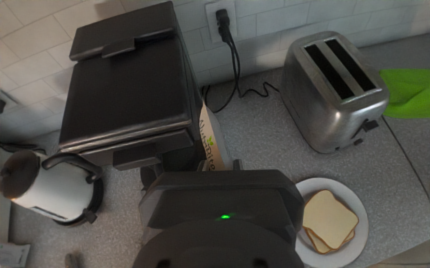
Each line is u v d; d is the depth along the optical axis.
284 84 0.630
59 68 0.561
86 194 0.578
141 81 0.350
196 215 0.128
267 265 0.077
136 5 0.476
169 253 0.082
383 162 0.564
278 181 0.155
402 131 0.594
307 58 0.518
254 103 0.705
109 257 0.548
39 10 0.422
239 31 0.601
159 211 0.133
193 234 0.088
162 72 0.353
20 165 0.450
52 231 0.598
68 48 0.520
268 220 0.121
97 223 0.594
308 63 0.509
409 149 0.568
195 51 0.626
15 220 0.627
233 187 0.154
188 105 0.331
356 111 0.438
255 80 0.747
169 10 0.403
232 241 0.083
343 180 0.559
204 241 0.083
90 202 0.592
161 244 0.089
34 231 0.603
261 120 0.673
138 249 0.549
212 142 0.218
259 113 0.686
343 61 0.536
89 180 0.588
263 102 0.702
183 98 0.324
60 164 0.530
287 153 0.615
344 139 0.524
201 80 0.731
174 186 0.156
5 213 0.608
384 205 0.515
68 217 0.556
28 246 0.575
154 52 0.377
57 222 0.586
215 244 0.081
